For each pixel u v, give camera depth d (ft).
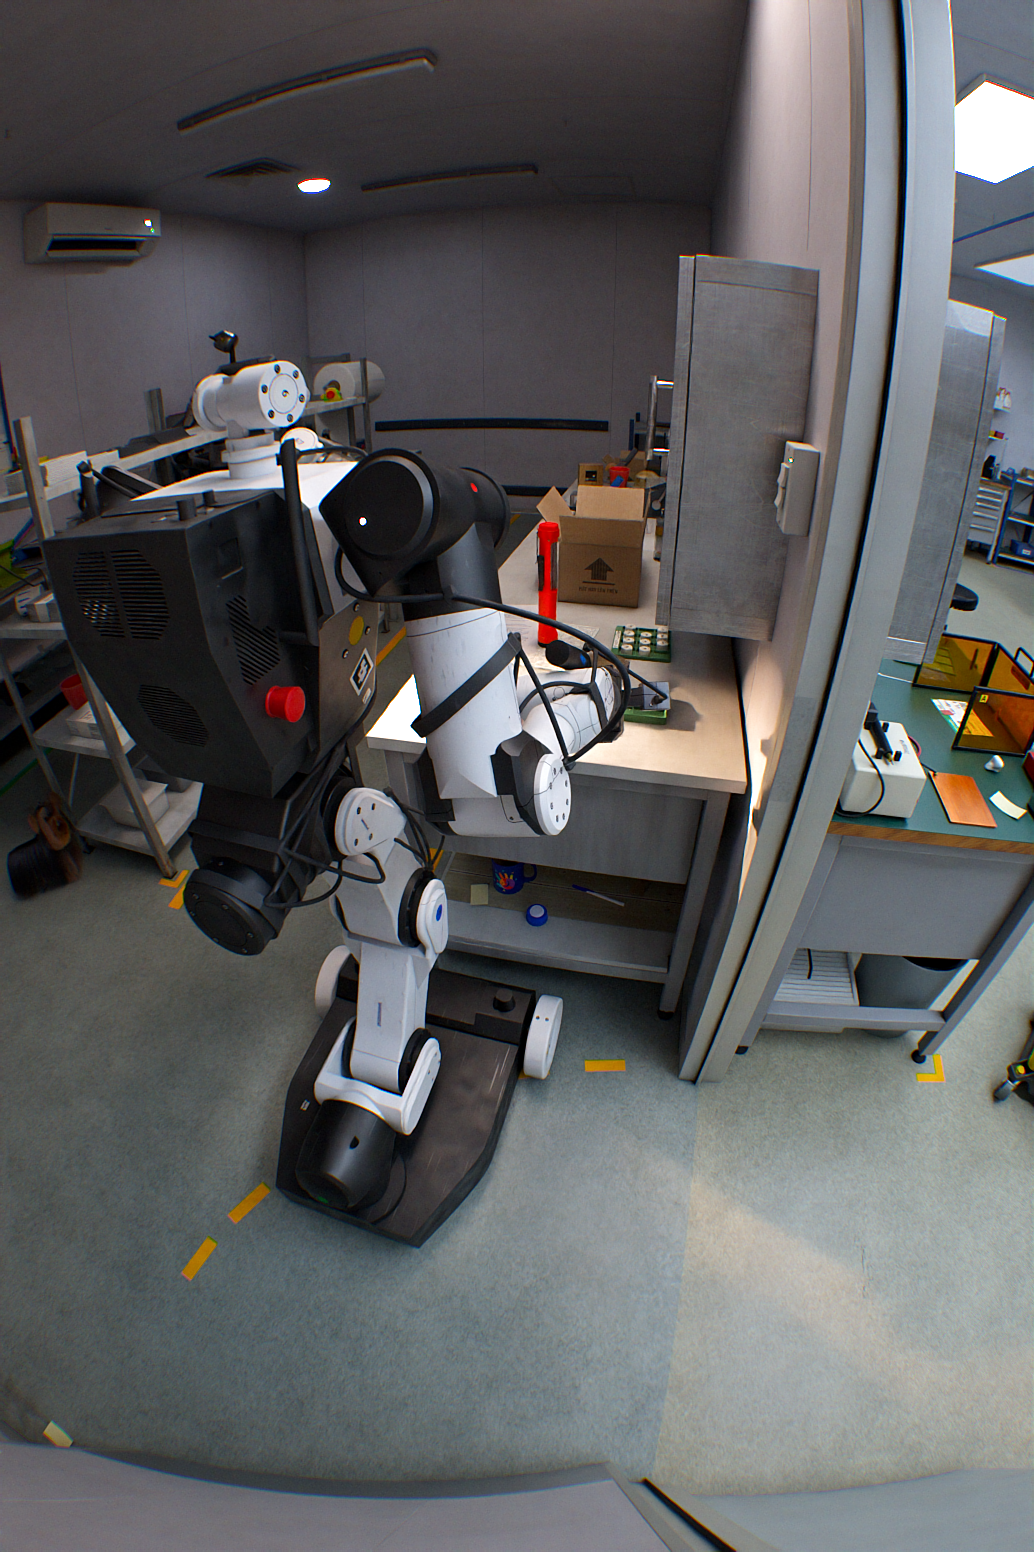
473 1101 3.948
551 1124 4.332
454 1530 1.172
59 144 4.440
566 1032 5.015
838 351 1.971
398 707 4.126
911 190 1.359
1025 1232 3.126
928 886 3.619
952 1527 0.847
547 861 4.452
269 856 2.093
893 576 2.236
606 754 3.714
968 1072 4.407
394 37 4.275
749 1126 4.261
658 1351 2.896
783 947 3.962
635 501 6.021
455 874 5.509
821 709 2.623
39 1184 3.285
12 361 7.257
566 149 8.950
